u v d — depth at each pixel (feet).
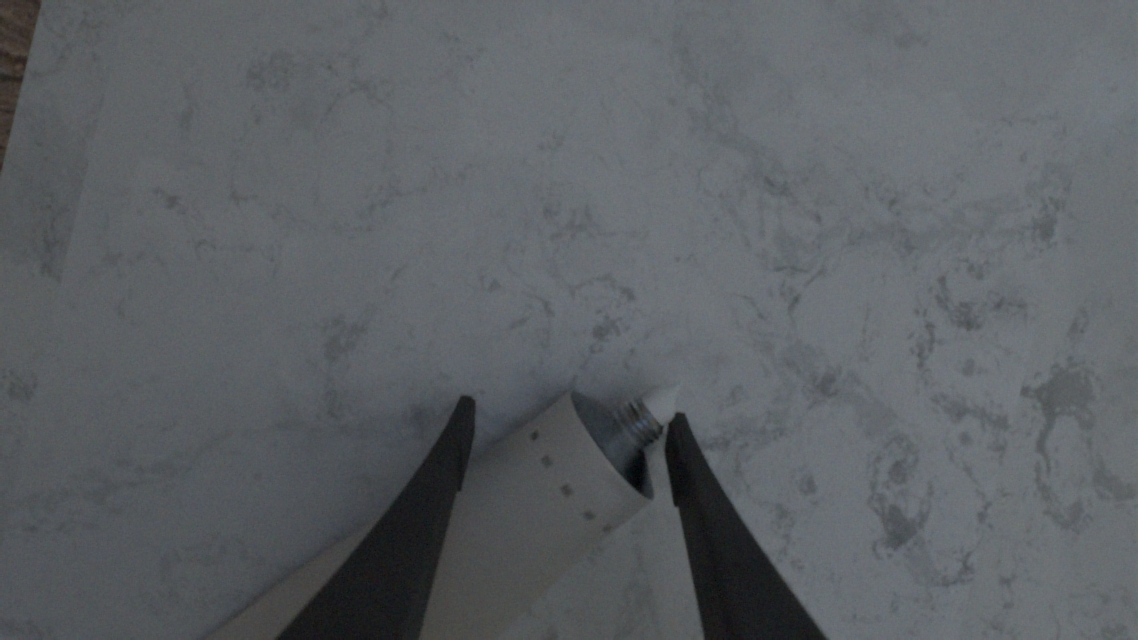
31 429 0.702
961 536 0.748
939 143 0.738
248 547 0.714
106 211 0.701
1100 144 0.749
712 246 0.729
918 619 0.748
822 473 0.740
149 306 0.705
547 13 0.717
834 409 0.739
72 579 0.707
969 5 0.736
